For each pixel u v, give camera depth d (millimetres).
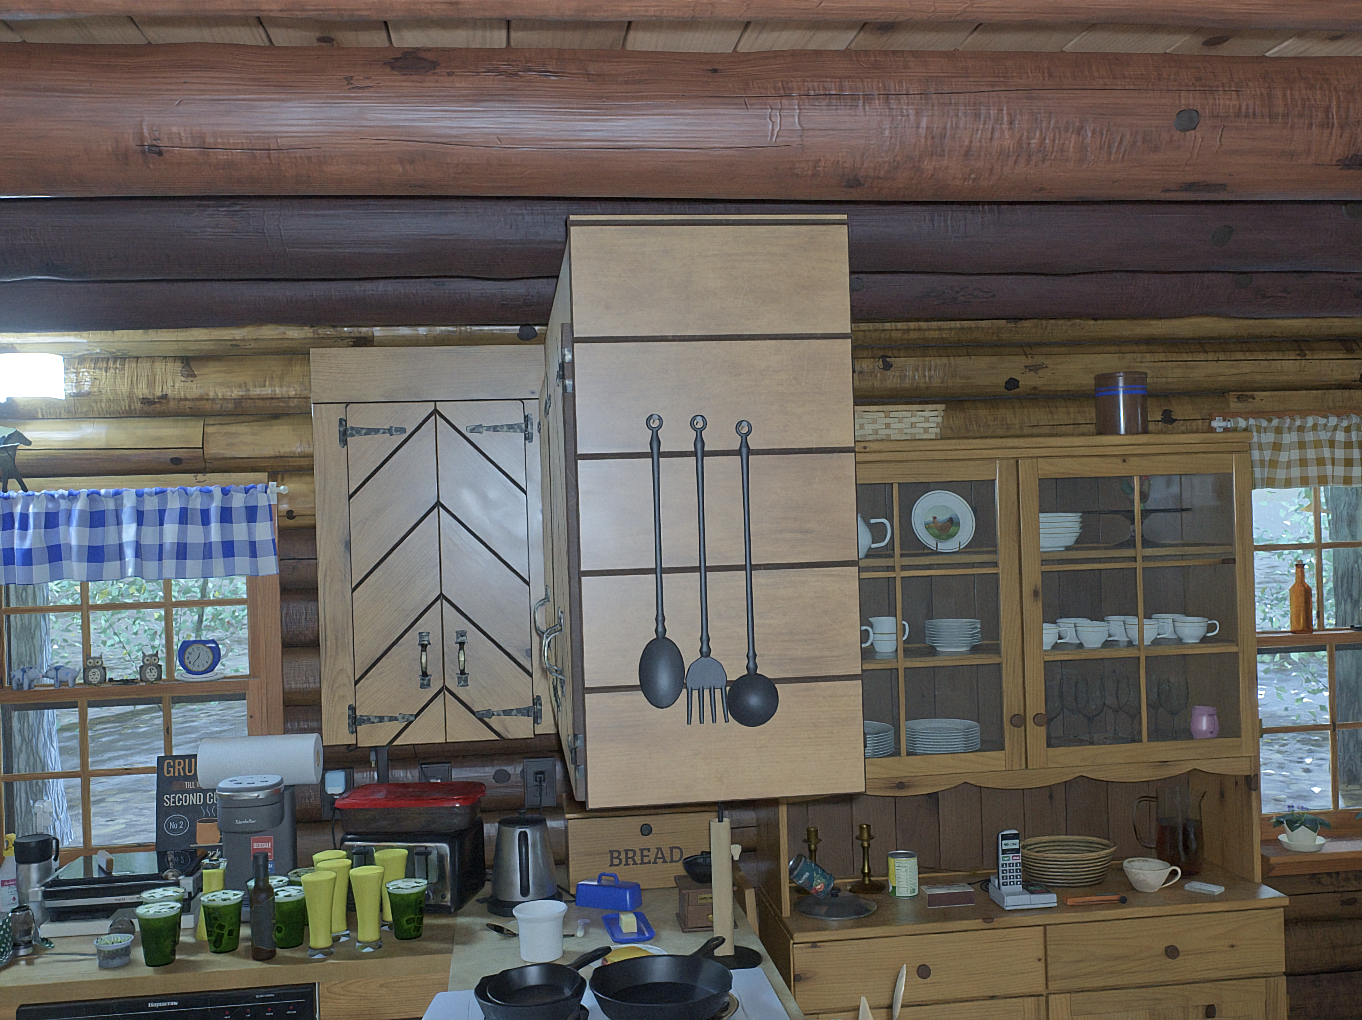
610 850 3304
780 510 1821
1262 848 3752
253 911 2879
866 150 1656
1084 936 3272
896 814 3646
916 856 3420
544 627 3193
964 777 3344
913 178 1689
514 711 3158
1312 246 2387
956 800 3667
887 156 1662
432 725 3136
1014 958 3249
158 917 2853
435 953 2895
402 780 3510
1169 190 1757
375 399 3138
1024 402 3752
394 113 1568
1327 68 1725
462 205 2170
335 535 3130
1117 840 3727
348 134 1573
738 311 1814
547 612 2926
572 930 3024
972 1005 3235
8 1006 2799
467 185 1646
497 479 3156
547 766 3532
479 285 2777
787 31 1585
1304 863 3811
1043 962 3260
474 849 3286
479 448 3152
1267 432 3769
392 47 1596
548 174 1633
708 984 2523
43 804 3265
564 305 2106
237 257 2157
